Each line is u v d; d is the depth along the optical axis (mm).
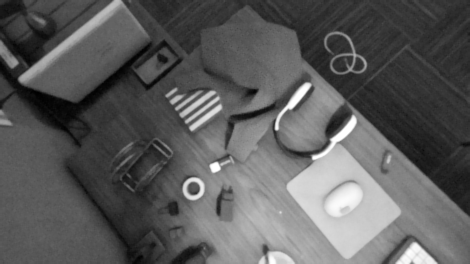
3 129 559
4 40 593
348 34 1408
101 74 731
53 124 745
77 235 504
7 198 439
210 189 595
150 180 593
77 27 625
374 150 589
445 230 556
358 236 559
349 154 586
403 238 557
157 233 586
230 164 589
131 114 633
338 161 585
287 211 578
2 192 440
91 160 620
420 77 1351
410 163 580
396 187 574
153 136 622
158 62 770
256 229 576
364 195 571
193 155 609
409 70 1359
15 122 611
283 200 582
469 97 1322
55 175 584
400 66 1365
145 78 771
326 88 617
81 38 589
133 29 681
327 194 575
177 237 582
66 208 534
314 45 1409
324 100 613
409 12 1409
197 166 604
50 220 478
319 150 595
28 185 498
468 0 1401
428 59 1363
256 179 592
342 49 1397
